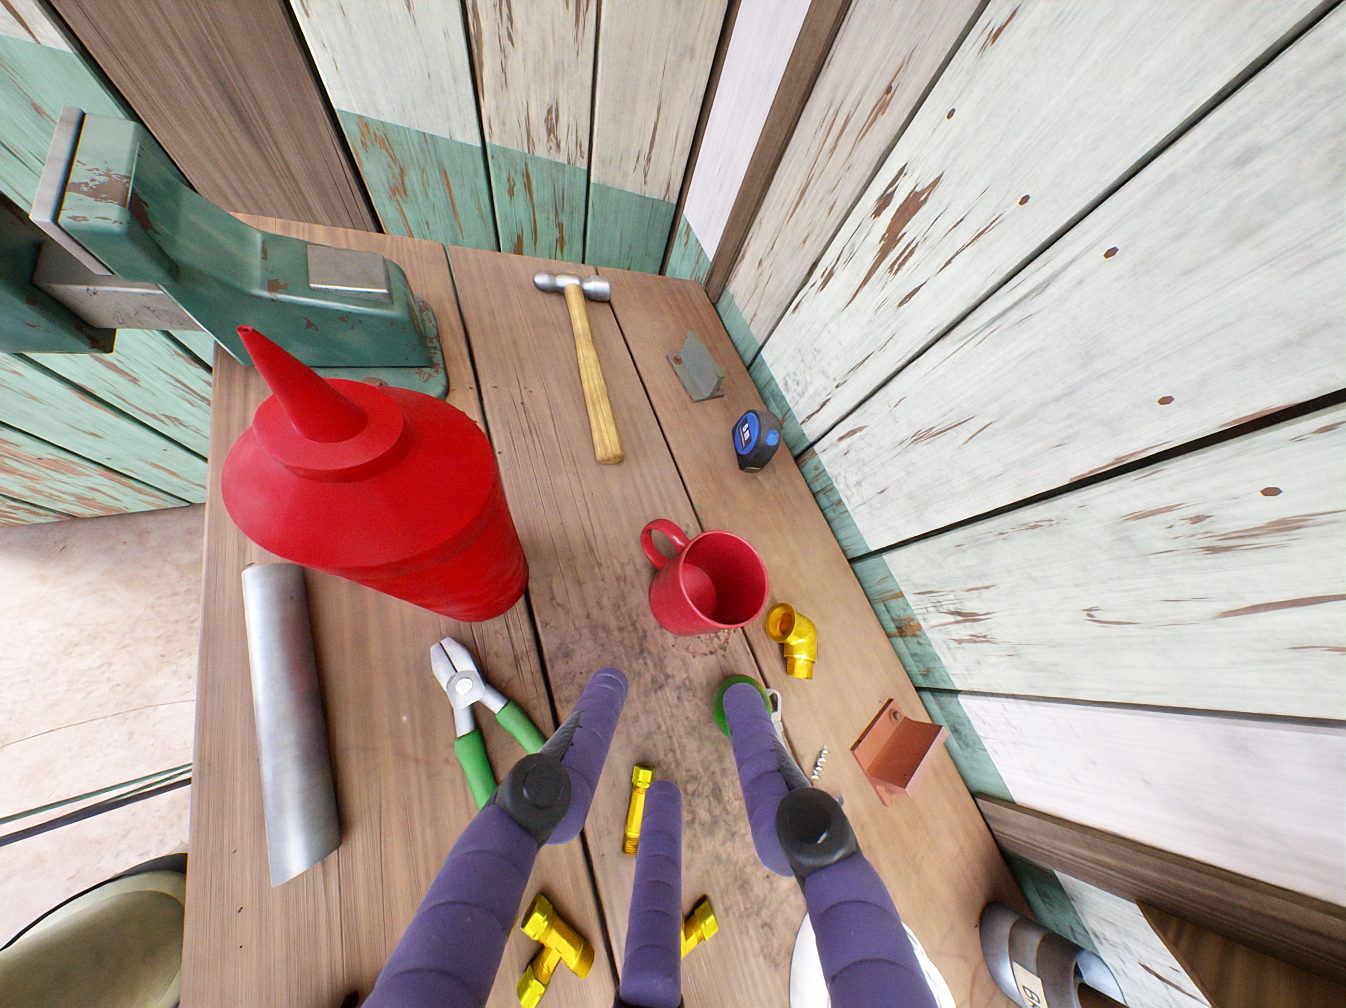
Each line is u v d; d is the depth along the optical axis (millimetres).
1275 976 205
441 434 118
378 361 299
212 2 310
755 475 438
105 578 766
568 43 400
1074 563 261
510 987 197
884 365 354
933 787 347
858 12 307
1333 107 155
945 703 375
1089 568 255
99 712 690
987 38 242
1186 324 198
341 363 289
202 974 165
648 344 468
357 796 206
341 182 438
